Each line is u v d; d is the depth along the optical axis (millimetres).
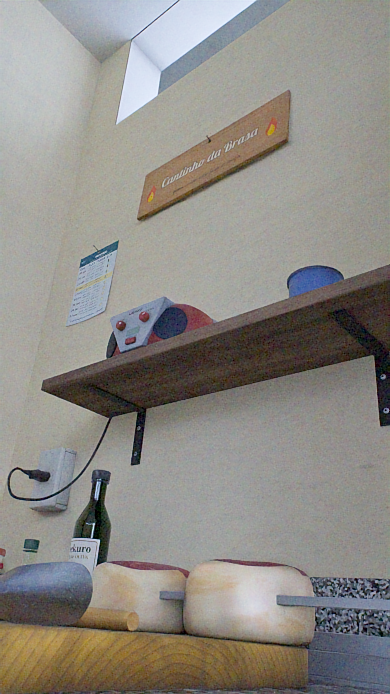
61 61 1796
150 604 449
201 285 1117
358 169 966
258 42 1342
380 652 437
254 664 350
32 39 1717
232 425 919
